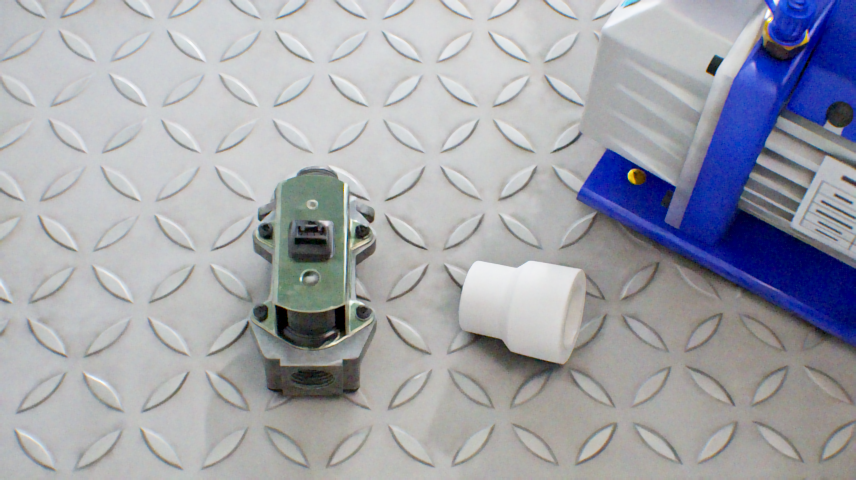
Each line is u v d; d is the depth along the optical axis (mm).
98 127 776
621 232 760
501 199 766
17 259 738
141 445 694
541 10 825
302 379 698
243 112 784
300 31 811
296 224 666
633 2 672
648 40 664
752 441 708
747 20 657
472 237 755
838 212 666
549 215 763
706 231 731
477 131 785
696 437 708
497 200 765
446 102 793
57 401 703
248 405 706
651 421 711
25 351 714
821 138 656
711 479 698
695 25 655
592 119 725
